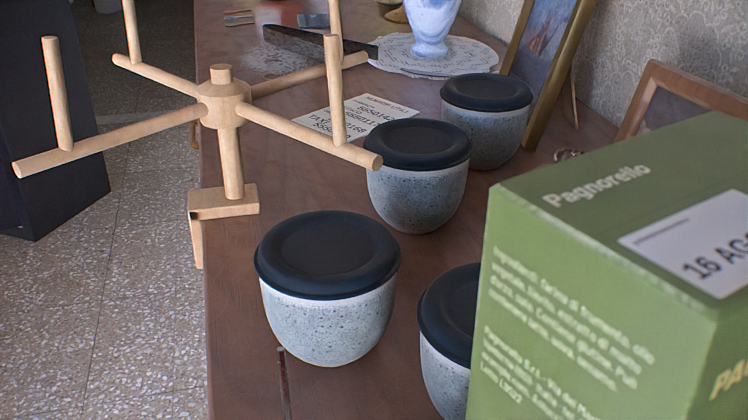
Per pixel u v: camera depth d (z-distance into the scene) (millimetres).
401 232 567
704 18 630
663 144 148
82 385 1583
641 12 721
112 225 2207
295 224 426
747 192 129
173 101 3181
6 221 2076
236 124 544
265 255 393
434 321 343
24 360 1654
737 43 593
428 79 903
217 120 538
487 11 1120
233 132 560
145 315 1807
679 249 112
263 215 590
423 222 542
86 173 2268
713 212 123
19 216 2080
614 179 134
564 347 126
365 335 399
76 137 2195
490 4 1105
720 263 108
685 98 535
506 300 138
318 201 612
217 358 433
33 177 2055
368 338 403
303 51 987
